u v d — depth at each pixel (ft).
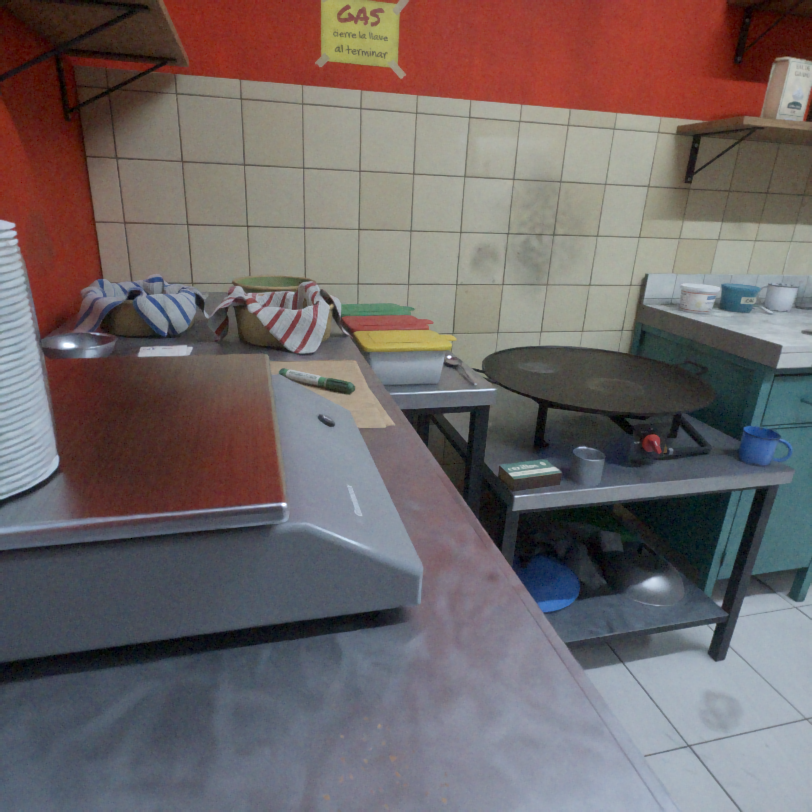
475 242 5.582
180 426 1.332
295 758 0.932
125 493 1.034
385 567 1.164
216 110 4.659
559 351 5.630
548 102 5.294
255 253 5.119
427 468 1.946
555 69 5.206
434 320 5.761
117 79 4.425
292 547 1.094
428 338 3.874
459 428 4.882
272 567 1.099
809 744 4.363
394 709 1.029
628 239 5.975
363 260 5.377
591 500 3.977
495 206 5.505
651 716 4.546
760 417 4.904
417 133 5.100
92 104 4.442
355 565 1.144
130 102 4.498
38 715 0.987
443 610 1.280
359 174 5.107
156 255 4.928
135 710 1.005
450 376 4.070
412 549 1.264
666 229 6.043
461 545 1.523
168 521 0.978
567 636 4.609
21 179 3.239
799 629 5.563
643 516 6.420
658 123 5.614
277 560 1.096
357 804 0.866
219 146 4.755
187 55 4.489
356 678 1.091
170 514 0.981
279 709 1.019
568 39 5.143
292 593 1.131
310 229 5.163
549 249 5.798
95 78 4.389
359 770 0.917
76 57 4.323
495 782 0.908
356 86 4.857
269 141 4.833
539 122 5.331
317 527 1.103
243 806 0.856
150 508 0.989
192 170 4.768
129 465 1.137
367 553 1.145
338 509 1.226
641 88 5.461
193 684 1.062
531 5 4.970
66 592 1.012
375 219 5.272
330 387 2.638
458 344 5.919
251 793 0.875
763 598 5.987
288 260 5.211
